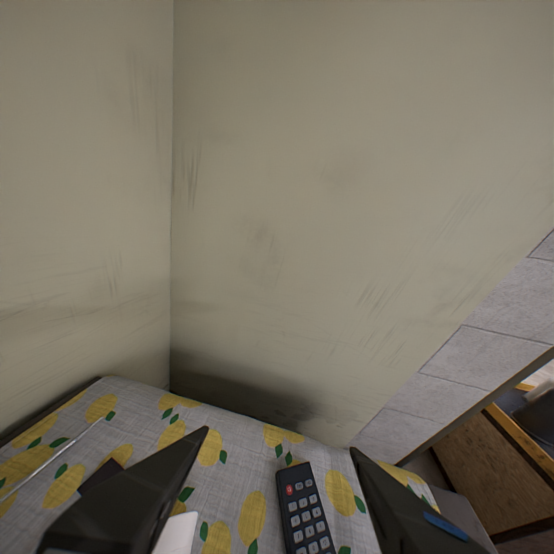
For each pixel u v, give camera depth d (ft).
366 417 1.655
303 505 0.662
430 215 0.953
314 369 1.551
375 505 0.235
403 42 0.741
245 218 1.158
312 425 1.863
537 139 0.771
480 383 1.284
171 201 1.213
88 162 0.744
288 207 1.080
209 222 1.218
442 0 0.681
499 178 0.843
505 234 0.921
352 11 0.736
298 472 0.751
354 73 0.804
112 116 0.765
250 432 0.907
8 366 0.728
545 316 1.032
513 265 0.967
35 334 0.774
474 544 0.181
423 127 0.827
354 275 1.161
